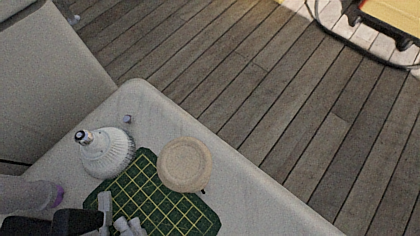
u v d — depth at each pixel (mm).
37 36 414
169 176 245
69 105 582
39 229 358
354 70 1283
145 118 466
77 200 398
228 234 371
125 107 478
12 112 465
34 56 432
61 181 414
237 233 372
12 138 502
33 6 390
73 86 555
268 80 1252
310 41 1381
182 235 370
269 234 370
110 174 404
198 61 1314
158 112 471
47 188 363
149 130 454
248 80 1253
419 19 1152
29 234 356
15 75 424
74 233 270
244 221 379
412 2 1121
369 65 1298
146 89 503
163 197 396
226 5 1528
